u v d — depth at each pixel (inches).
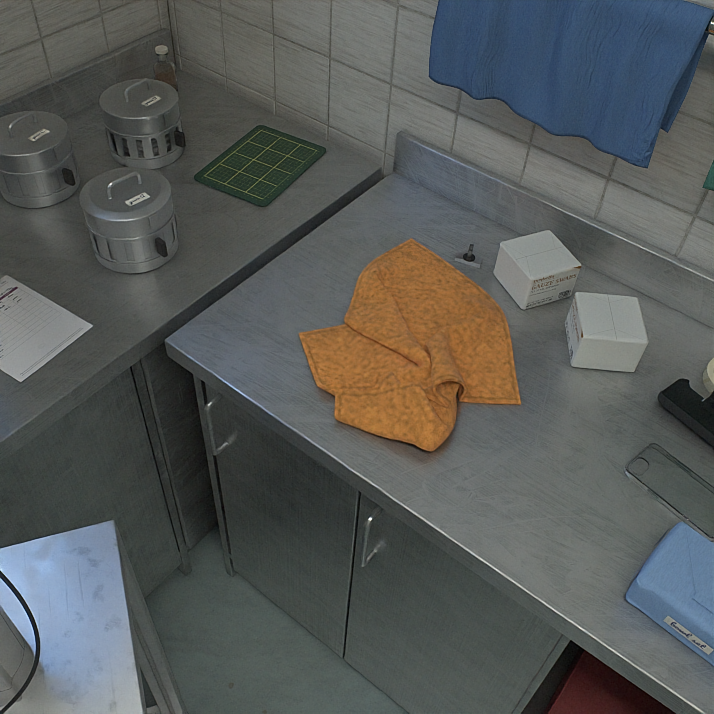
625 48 40.70
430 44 53.17
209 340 48.15
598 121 44.40
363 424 43.53
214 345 47.89
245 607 72.96
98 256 51.59
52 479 49.37
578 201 52.92
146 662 51.39
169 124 58.48
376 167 61.73
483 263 54.33
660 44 39.70
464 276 53.06
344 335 48.72
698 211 47.79
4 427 42.97
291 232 55.83
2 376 45.44
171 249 52.64
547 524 40.36
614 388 46.97
